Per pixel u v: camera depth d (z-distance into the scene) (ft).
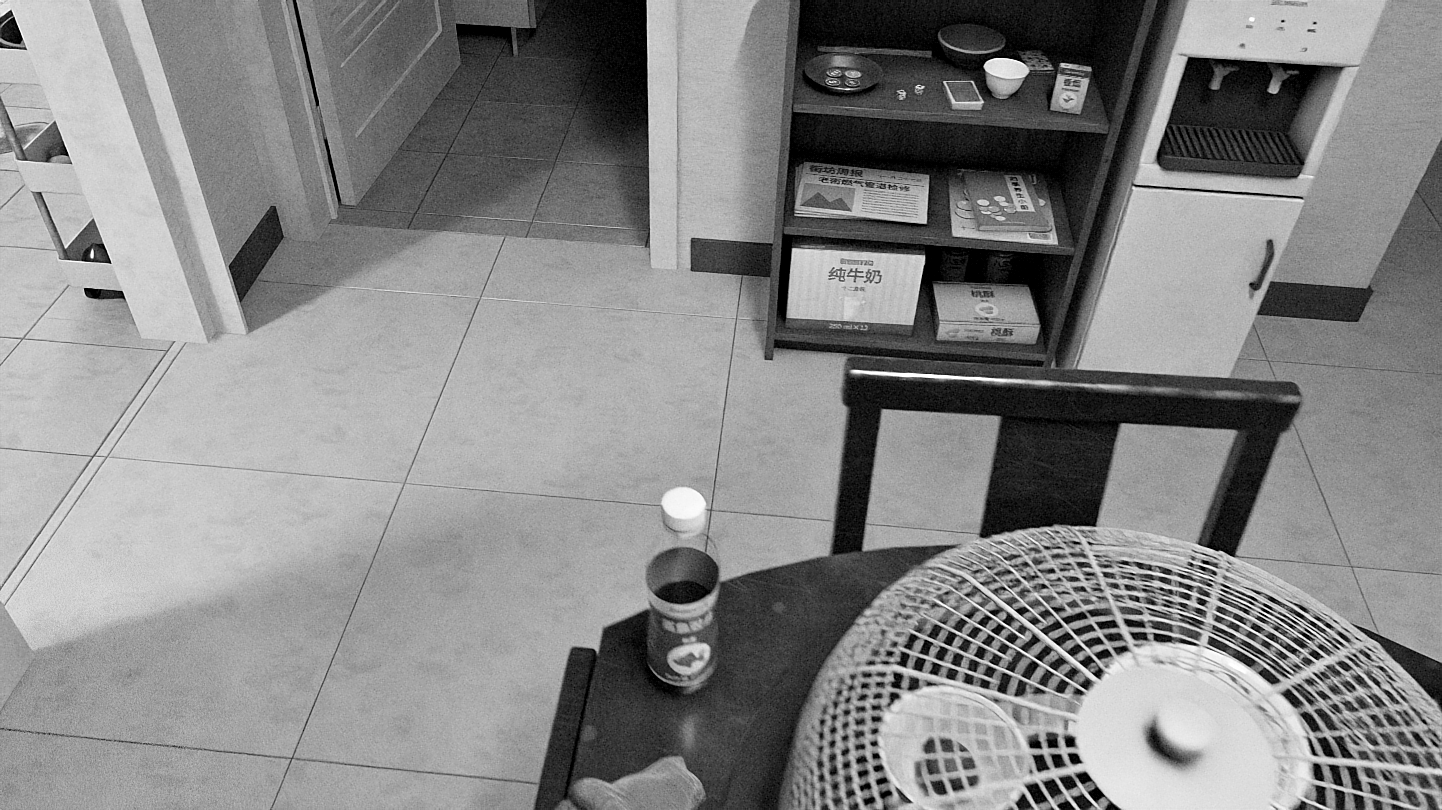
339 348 8.405
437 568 6.916
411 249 9.349
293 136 8.790
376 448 7.654
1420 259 9.606
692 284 9.093
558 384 8.174
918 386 3.719
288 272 9.076
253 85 8.490
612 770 3.217
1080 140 7.670
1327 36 6.174
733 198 8.780
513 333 8.584
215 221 8.371
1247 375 8.438
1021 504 3.978
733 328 8.695
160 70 7.101
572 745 3.391
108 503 7.234
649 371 8.303
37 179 7.929
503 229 9.594
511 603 6.737
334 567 6.902
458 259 9.263
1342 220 8.412
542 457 7.632
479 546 7.051
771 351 8.370
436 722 6.142
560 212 9.805
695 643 3.238
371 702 6.222
